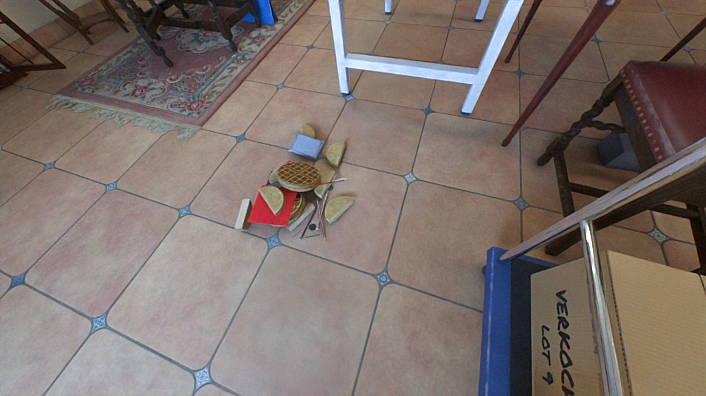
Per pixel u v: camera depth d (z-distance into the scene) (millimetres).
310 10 1930
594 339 407
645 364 345
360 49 1580
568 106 1184
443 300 772
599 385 377
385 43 1598
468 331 724
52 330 803
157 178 1118
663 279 400
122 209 1040
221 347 745
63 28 1940
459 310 754
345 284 817
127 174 1143
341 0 962
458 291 783
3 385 730
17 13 1721
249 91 1421
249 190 1048
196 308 809
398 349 712
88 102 1461
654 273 405
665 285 395
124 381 715
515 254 583
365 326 748
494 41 889
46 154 1253
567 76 1302
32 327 812
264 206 921
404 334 730
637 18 1554
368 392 665
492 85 1304
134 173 1144
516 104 1216
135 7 1606
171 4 1806
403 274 822
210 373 713
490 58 941
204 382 701
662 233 837
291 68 1517
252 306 800
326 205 983
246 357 726
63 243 972
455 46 1524
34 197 1107
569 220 417
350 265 850
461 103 1246
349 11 1875
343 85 1281
